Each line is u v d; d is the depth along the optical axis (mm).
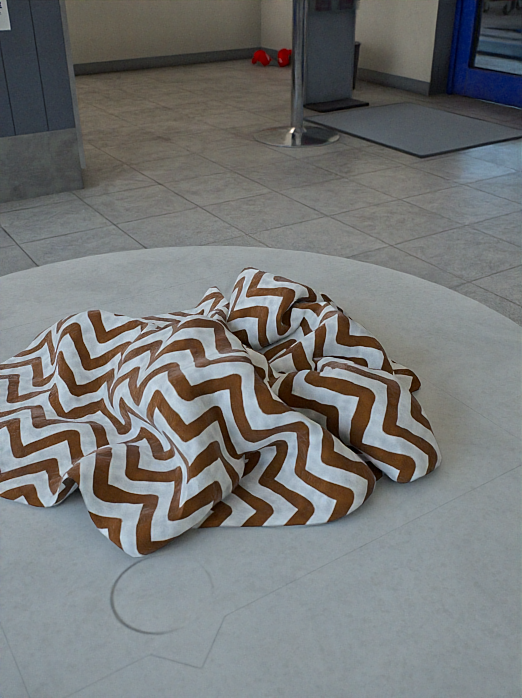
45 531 492
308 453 506
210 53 5553
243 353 527
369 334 606
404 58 4509
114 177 2982
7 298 805
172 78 4995
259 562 466
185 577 456
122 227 2476
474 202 2687
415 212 2594
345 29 4068
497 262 2200
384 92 4527
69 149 2756
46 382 636
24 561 468
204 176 2988
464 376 660
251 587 449
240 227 2471
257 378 504
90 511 479
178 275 857
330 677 394
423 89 4433
